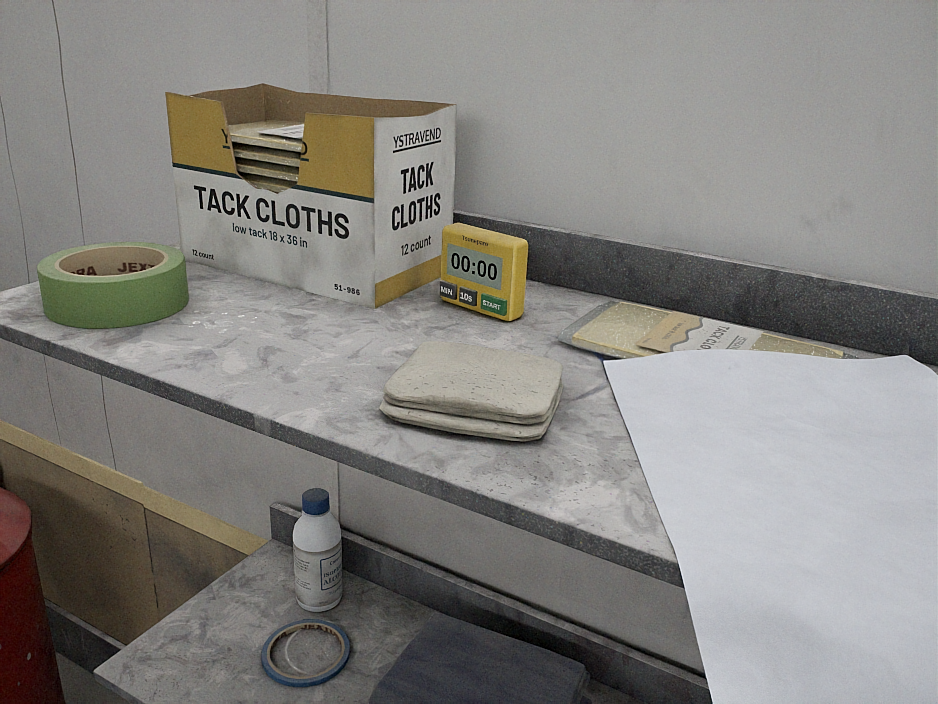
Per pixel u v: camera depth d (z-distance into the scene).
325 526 0.904
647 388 0.538
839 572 0.369
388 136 0.622
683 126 0.657
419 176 0.672
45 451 1.327
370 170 0.618
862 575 0.368
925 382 0.522
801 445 0.475
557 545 0.860
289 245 0.685
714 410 0.512
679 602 0.806
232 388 0.519
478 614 0.913
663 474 0.441
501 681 0.770
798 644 0.344
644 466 0.448
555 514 0.404
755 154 0.636
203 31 0.879
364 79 0.796
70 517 1.356
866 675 0.330
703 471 0.445
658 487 0.429
